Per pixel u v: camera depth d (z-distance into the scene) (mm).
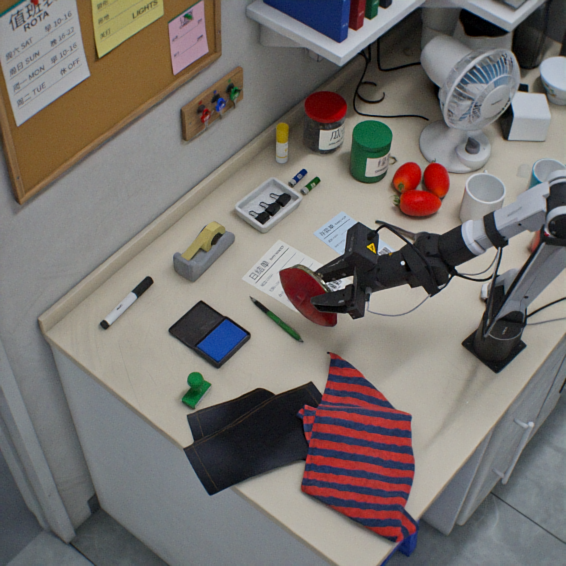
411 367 1816
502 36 2073
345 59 1739
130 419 1845
